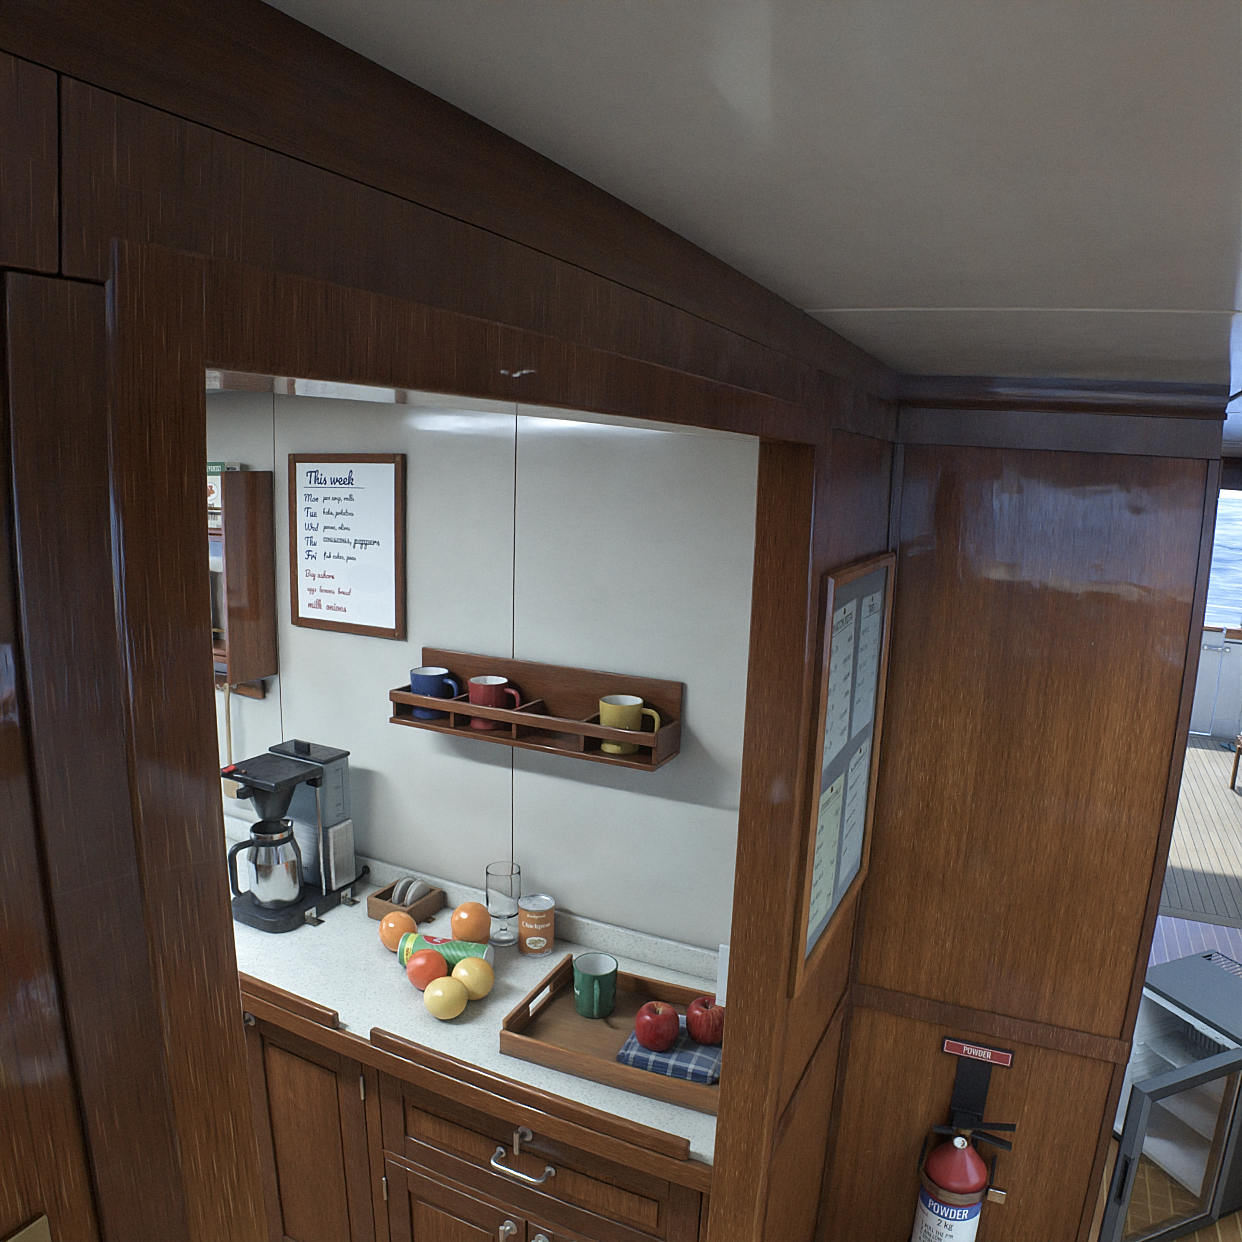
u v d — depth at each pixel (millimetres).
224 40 291
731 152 464
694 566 1703
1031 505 1431
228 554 2040
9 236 237
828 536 1147
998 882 1539
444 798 2045
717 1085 1459
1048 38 311
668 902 1833
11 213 237
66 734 274
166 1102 319
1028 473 1425
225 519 2022
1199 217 506
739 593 1673
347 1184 1707
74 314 260
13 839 264
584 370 543
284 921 1905
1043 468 1414
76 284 259
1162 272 648
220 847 333
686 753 1767
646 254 604
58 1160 283
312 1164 1741
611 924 1901
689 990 1683
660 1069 1489
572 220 515
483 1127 1506
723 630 1697
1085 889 1475
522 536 1855
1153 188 464
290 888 1950
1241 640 6712
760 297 816
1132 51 314
